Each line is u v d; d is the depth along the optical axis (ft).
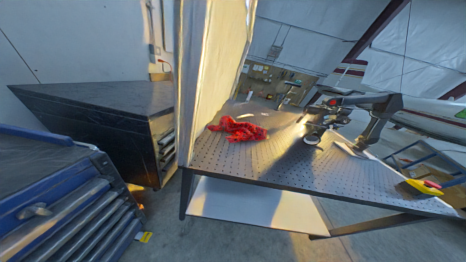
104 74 2.425
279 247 2.699
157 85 2.951
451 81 19.527
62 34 1.738
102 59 2.301
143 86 2.588
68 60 1.889
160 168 2.331
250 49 19.485
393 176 1.951
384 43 17.411
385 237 3.459
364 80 20.662
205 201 2.630
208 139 1.728
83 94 1.587
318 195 1.410
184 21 0.485
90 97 1.553
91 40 2.054
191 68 0.616
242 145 1.785
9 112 1.566
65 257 0.834
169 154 2.393
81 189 0.828
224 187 3.049
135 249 2.198
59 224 0.794
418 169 5.974
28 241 0.602
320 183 1.409
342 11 15.817
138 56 2.973
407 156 10.687
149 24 2.934
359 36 17.221
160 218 2.696
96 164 0.874
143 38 2.922
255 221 2.488
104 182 0.912
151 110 1.606
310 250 2.777
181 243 2.405
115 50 2.451
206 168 1.232
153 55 3.261
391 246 3.266
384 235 3.507
